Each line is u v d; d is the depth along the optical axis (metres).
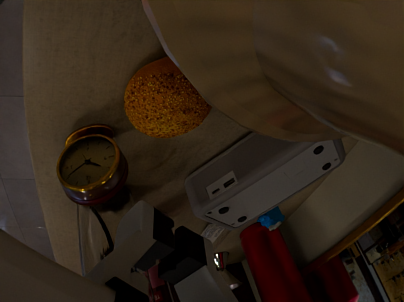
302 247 0.511
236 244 0.578
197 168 0.329
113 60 0.196
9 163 1.277
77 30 0.168
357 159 0.410
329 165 0.313
